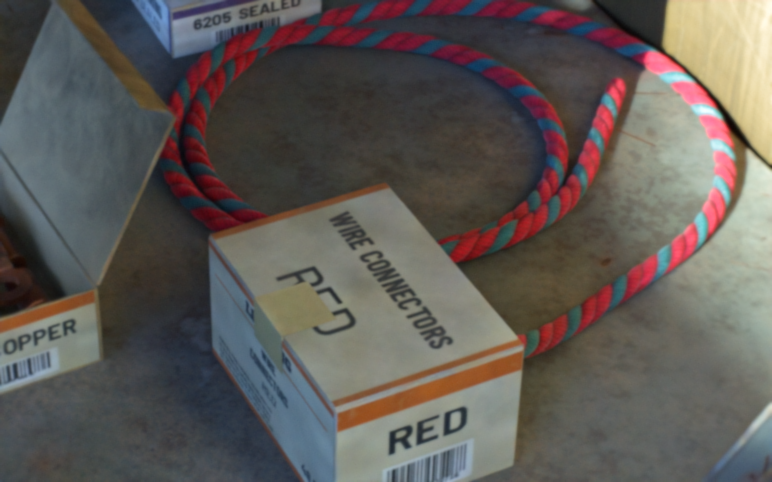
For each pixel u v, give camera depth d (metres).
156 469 0.713
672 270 0.799
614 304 0.775
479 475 0.709
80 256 0.743
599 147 0.849
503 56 0.914
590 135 0.855
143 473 0.711
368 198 0.741
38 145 0.774
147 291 0.787
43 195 0.768
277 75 0.901
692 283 0.793
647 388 0.747
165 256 0.803
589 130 0.871
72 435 0.725
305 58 0.911
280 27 0.903
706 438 0.727
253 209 0.814
